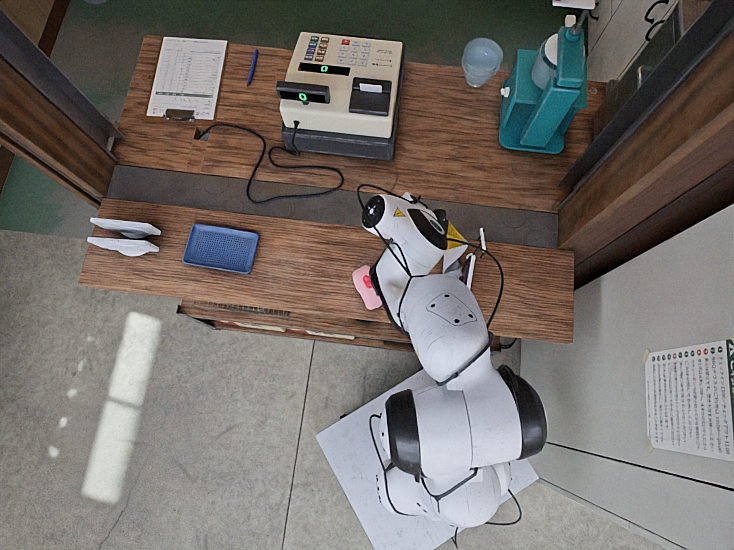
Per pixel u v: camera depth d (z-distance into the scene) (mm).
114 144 1431
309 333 2087
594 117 1428
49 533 1959
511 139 1422
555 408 1612
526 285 1318
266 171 1409
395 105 1356
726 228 879
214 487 2008
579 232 1215
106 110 2489
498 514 1985
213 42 1526
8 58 995
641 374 1107
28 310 2205
